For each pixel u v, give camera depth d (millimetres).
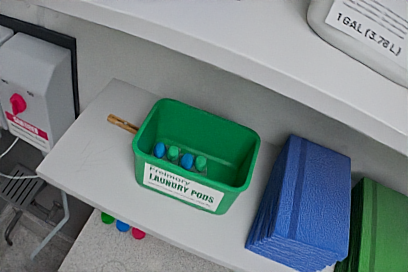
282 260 499
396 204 553
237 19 273
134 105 651
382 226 514
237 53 241
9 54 626
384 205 545
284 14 302
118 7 249
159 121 571
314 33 292
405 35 237
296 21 299
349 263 484
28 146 1061
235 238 523
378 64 269
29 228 1730
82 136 579
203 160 578
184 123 571
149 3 261
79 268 912
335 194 507
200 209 543
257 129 657
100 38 627
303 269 496
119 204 516
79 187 516
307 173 521
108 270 932
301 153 545
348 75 260
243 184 487
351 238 523
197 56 255
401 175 599
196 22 255
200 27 252
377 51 261
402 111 250
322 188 509
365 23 249
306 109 582
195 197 510
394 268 465
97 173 540
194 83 631
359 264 460
